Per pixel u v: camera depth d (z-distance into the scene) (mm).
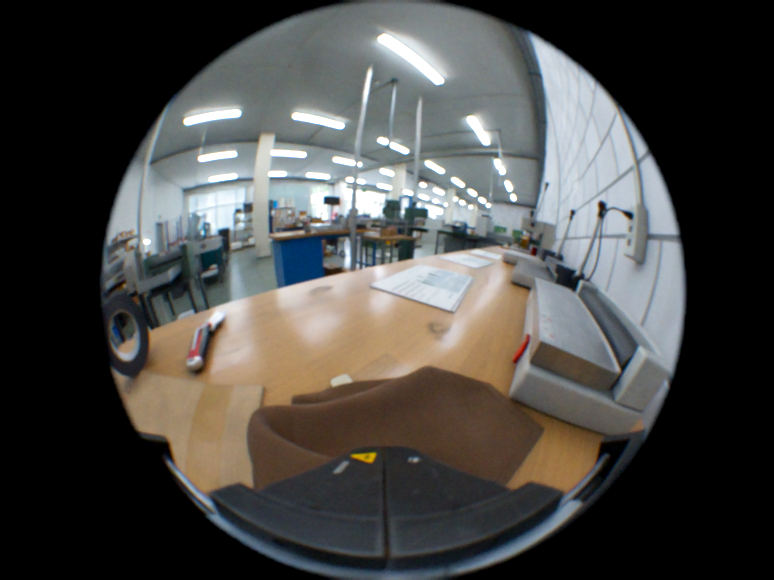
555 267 422
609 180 214
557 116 645
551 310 180
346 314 300
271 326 240
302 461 62
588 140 263
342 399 129
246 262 3908
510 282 560
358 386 155
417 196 17606
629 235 138
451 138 4006
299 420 105
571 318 158
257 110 1687
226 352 164
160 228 2177
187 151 1307
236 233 7504
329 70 1196
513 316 323
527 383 126
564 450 62
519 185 6651
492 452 89
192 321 195
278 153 4489
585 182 493
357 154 1965
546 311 176
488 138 3386
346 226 2631
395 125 3622
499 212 12016
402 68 1302
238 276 2828
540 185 5000
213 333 188
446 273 571
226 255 3743
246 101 1182
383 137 4469
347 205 12997
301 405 119
